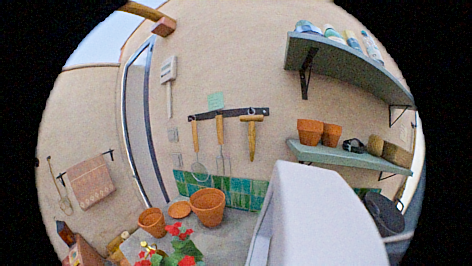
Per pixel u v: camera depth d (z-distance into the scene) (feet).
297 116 1.068
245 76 1.074
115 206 2.869
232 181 1.695
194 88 1.344
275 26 0.540
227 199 1.877
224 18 0.615
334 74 0.563
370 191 0.815
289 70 0.857
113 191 2.636
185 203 2.024
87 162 1.512
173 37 0.944
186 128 1.657
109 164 2.696
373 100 0.408
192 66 1.192
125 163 3.438
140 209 4.192
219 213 1.435
